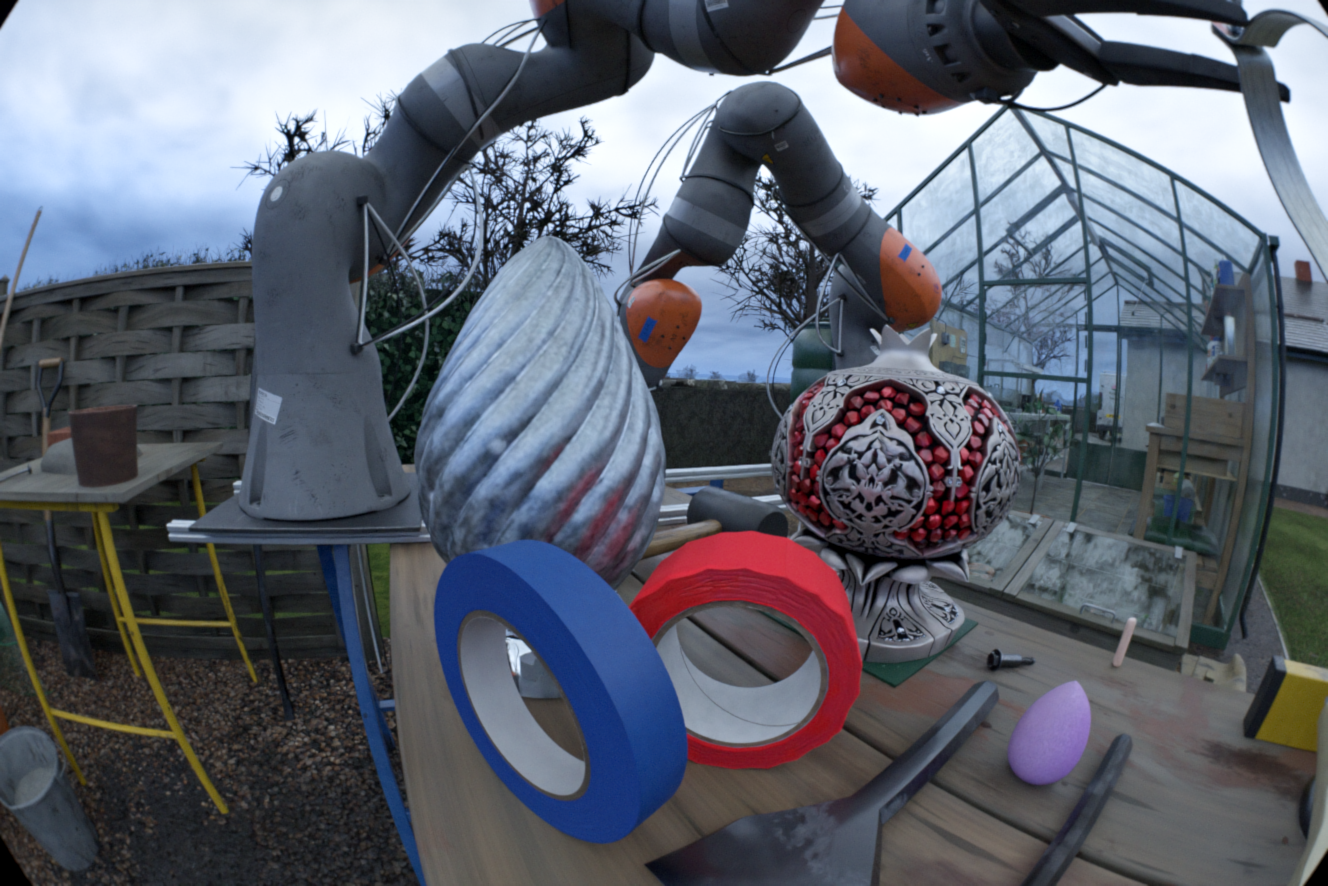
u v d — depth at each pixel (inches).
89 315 25.20
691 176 28.22
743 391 179.73
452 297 19.23
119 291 27.56
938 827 5.51
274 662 34.52
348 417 18.25
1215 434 43.83
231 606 39.72
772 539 8.77
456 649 6.98
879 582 12.42
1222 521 58.20
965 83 8.45
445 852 5.00
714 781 7.41
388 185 18.85
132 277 28.43
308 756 29.98
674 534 18.26
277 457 16.08
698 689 9.17
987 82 8.02
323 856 19.89
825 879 4.39
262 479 16.49
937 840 5.21
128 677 25.77
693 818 6.46
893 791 5.94
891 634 11.26
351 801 26.86
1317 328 82.79
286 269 15.13
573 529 8.53
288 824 21.25
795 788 7.11
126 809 10.84
